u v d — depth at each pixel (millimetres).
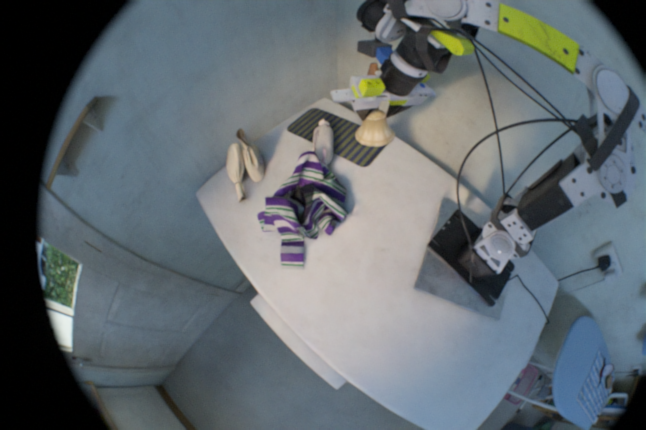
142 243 408
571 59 54
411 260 437
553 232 455
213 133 458
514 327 376
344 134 569
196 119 381
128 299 394
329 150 489
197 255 688
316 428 853
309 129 574
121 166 234
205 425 690
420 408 310
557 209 172
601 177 93
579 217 343
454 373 341
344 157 534
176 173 425
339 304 397
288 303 392
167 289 605
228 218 457
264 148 545
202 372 913
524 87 281
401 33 204
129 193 296
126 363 358
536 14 102
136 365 450
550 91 231
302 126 580
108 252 258
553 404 643
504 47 240
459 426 280
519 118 349
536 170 400
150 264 458
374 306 398
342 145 551
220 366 961
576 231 372
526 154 398
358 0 336
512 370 330
